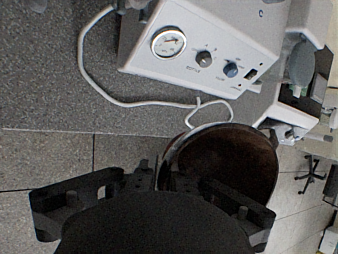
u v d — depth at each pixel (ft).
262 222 0.448
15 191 3.292
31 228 3.641
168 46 1.294
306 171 11.564
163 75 1.503
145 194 0.232
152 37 1.194
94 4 1.186
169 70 1.482
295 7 1.648
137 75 1.545
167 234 0.181
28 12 1.007
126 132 1.651
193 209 0.230
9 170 3.144
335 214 18.279
